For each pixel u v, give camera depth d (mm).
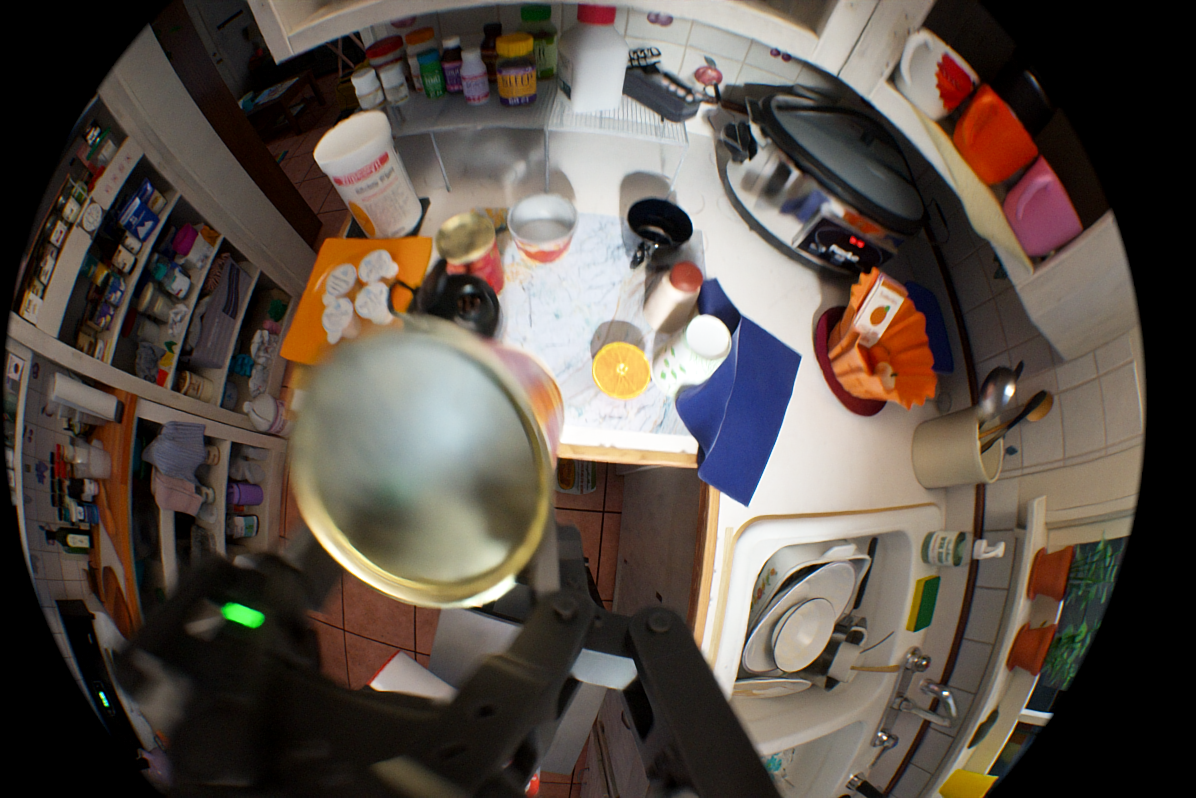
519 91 373
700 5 184
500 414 82
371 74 338
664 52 438
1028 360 268
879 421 486
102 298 394
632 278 512
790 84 429
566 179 554
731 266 529
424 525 85
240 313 1033
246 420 1130
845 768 318
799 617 489
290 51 185
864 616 502
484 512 84
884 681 371
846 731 387
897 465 471
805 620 485
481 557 86
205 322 838
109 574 287
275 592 57
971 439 329
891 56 133
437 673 490
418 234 519
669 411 472
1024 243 128
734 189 506
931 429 436
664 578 668
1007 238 147
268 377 1278
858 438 477
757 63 408
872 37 131
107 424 411
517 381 81
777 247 514
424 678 357
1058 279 95
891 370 425
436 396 81
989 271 346
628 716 60
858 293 419
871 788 232
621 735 736
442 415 82
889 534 485
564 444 458
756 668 447
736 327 494
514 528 85
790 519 441
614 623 70
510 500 84
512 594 950
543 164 561
